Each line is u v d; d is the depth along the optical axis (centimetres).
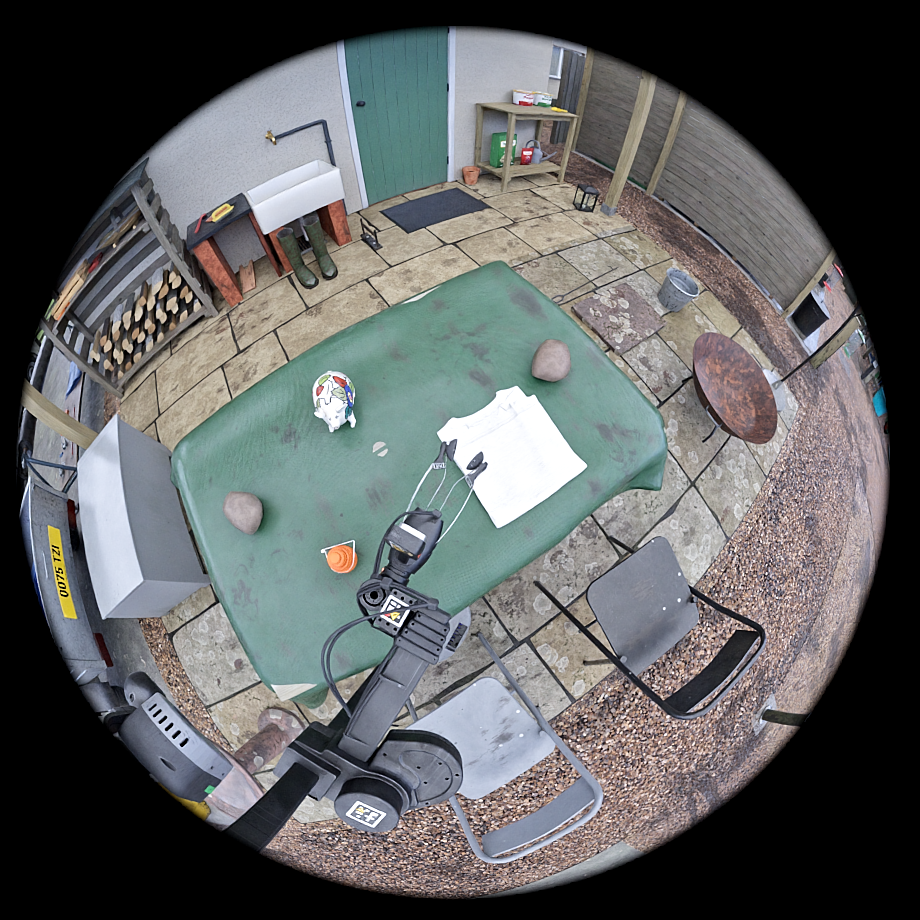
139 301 132.7
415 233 208.5
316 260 200.7
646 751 104.0
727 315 194.8
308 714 113.1
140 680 13.0
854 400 184.0
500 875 72.4
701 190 200.8
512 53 109.6
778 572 131.2
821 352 169.7
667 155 197.5
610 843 77.4
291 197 146.2
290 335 176.8
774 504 144.7
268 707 112.5
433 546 50.4
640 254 210.9
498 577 67.0
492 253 200.5
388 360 83.9
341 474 74.0
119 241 90.6
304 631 61.7
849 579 119.6
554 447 75.5
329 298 186.1
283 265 189.0
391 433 77.3
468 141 204.7
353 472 74.1
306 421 78.2
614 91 165.4
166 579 98.7
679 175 209.1
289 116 112.8
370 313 181.0
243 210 134.5
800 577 127.8
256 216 143.0
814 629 113.0
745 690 108.2
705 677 62.6
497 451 75.0
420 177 223.1
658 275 202.8
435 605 38.0
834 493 146.0
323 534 69.5
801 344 197.6
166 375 170.7
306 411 79.1
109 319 131.6
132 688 11.9
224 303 189.9
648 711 112.4
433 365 83.4
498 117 187.1
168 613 122.4
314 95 105.4
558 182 248.4
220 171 120.5
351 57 81.9
